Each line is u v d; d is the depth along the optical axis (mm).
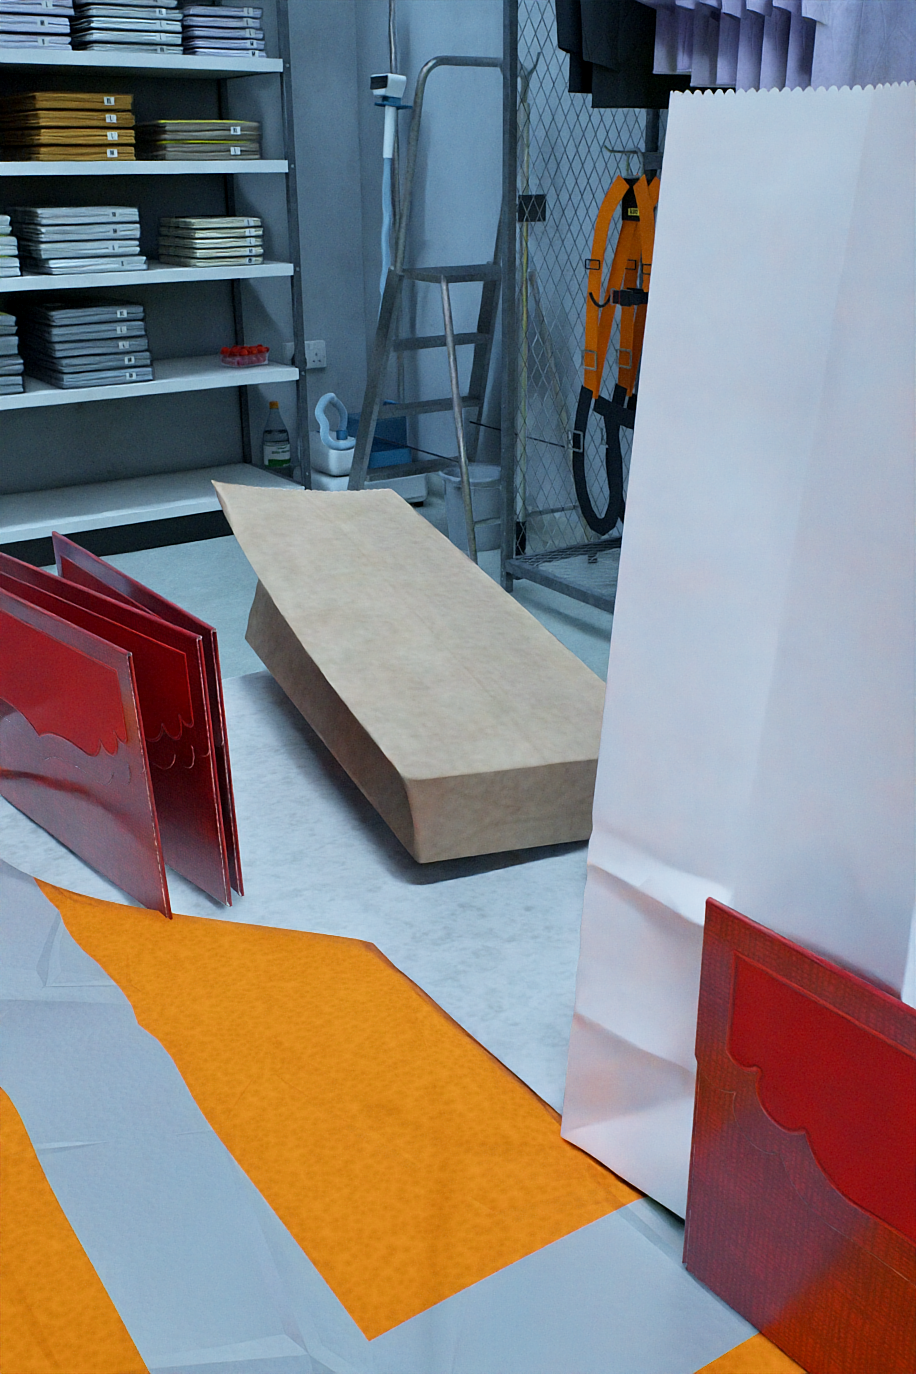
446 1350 311
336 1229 346
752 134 270
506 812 518
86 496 3943
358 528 687
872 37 2133
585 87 2561
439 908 505
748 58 2210
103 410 4063
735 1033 297
